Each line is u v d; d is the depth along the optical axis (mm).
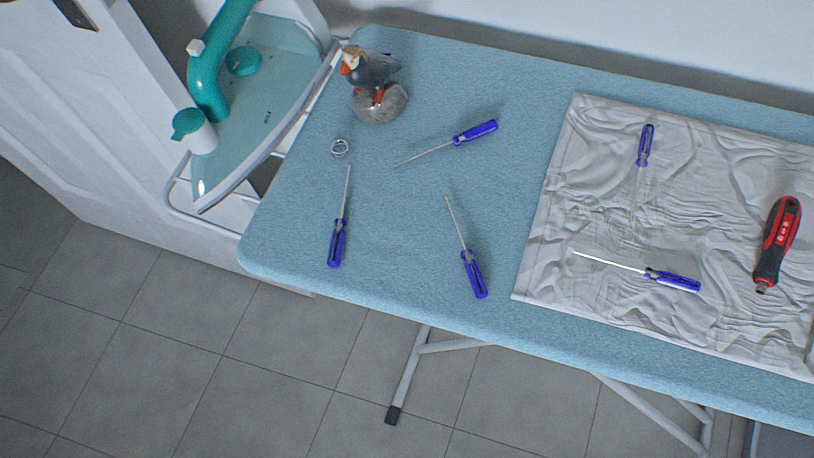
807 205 671
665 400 1456
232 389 1505
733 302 625
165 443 1451
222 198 719
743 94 803
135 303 1616
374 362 1522
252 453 1435
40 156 1360
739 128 723
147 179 1248
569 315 627
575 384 1480
